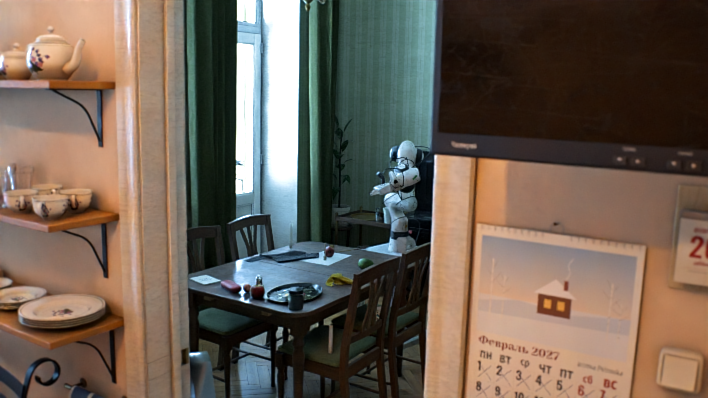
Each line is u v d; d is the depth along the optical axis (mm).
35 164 2024
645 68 870
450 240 1271
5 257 2193
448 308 1292
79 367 2032
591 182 1124
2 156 2125
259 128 6037
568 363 1178
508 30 965
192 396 2624
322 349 3393
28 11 1950
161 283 1851
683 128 854
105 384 1967
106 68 1781
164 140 1804
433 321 1309
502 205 1217
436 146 1053
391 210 4473
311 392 3968
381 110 6091
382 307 3506
